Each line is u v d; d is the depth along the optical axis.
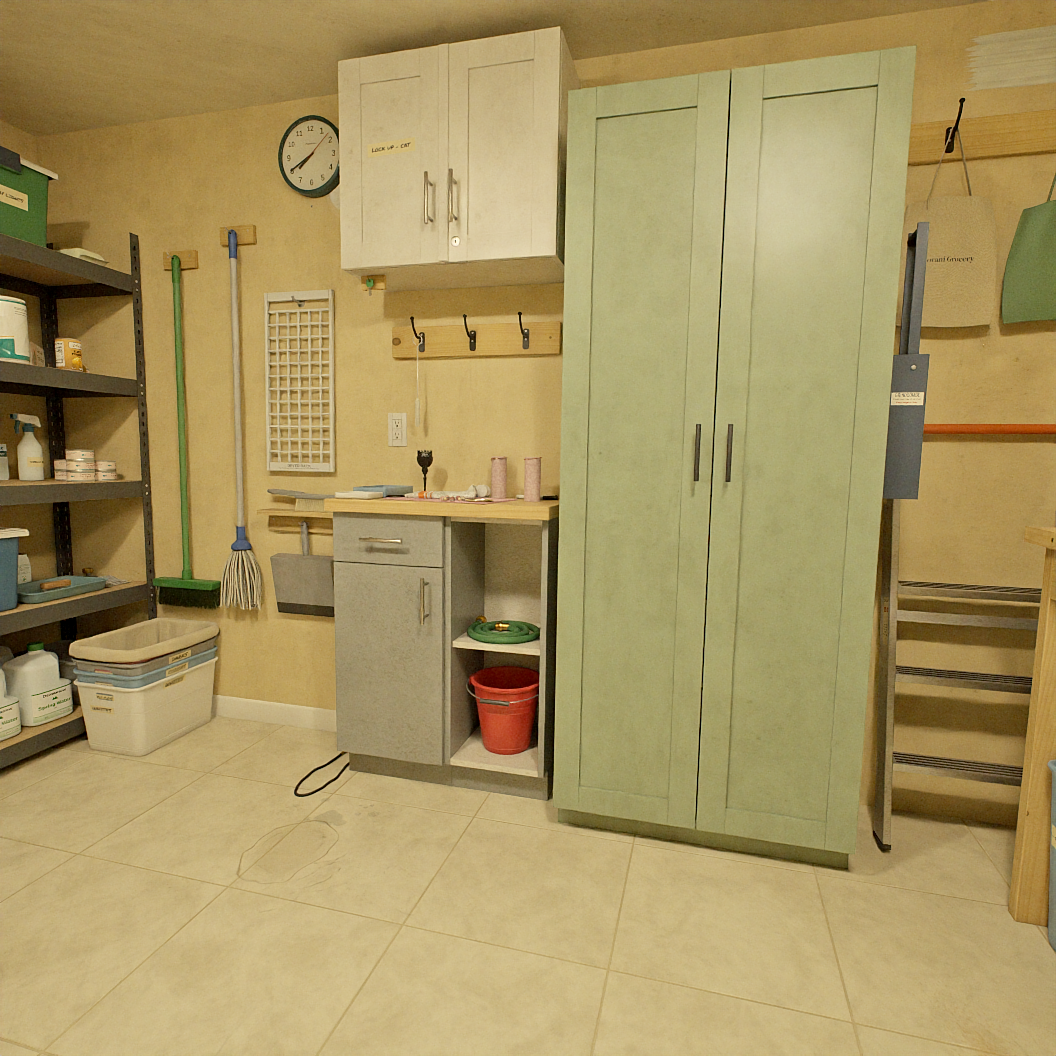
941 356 1.818
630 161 1.578
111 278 2.350
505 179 1.810
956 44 1.734
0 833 1.773
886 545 1.833
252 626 2.507
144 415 2.510
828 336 1.506
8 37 1.923
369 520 1.961
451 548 1.927
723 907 1.526
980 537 1.838
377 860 1.682
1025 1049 1.168
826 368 1.513
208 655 2.477
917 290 1.483
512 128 1.790
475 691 2.045
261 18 1.821
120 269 2.496
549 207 1.778
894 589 1.776
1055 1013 1.246
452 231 1.856
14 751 2.091
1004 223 1.748
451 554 1.929
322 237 2.265
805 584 1.574
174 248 2.424
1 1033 1.167
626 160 1.580
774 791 1.644
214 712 2.587
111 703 2.207
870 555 1.523
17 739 2.121
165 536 2.570
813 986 1.301
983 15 1.713
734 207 1.522
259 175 2.303
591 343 1.647
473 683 2.017
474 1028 1.193
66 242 2.548
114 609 2.675
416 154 1.868
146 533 2.544
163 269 2.446
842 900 1.558
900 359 1.501
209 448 2.475
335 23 1.837
